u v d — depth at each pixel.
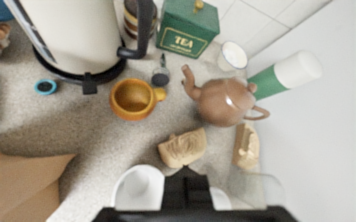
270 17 0.393
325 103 0.287
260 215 0.086
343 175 0.245
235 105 0.255
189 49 0.375
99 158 0.248
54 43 0.187
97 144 0.254
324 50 0.306
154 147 0.290
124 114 0.230
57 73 0.250
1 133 0.212
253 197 0.339
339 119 0.263
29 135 0.223
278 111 0.377
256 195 0.344
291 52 0.374
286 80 0.274
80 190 0.225
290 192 0.314
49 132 0.234
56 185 0.211
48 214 0.178
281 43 0.407
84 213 0.217
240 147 0.345
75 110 0.259
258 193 0.348
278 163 0.351
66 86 0.267
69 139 0.241
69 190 0.220
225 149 0.354
